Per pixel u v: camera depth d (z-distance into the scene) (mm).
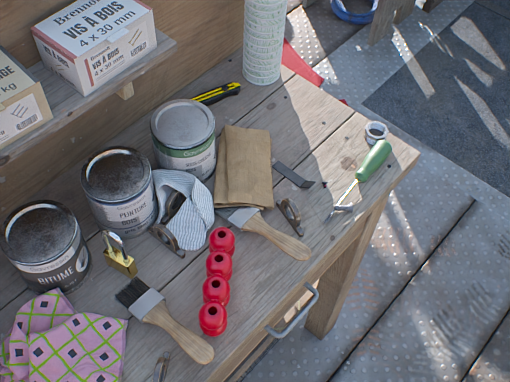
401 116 2269
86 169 863
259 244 933
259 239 938
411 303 1802
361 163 1039
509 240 1950
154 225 947
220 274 842
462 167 2129
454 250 1920
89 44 728
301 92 1138
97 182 856
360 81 2376
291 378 1651
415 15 2643
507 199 2051
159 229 888
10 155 716
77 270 844
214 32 1099
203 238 923
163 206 926
